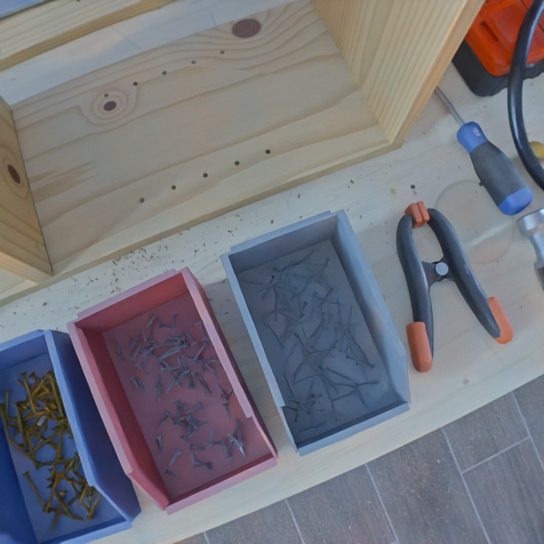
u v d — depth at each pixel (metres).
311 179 0.443
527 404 0.912
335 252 0.430
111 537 0.379
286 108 0.443
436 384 0.409
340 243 0.403
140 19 0.485
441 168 0.452
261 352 0.339
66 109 0.441
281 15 0.467
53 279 0.411
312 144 0.435
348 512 0.867
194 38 0.459
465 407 0.405
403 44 0.337
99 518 0.379
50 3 0.470
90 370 0.335
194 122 0.439
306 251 0.430
